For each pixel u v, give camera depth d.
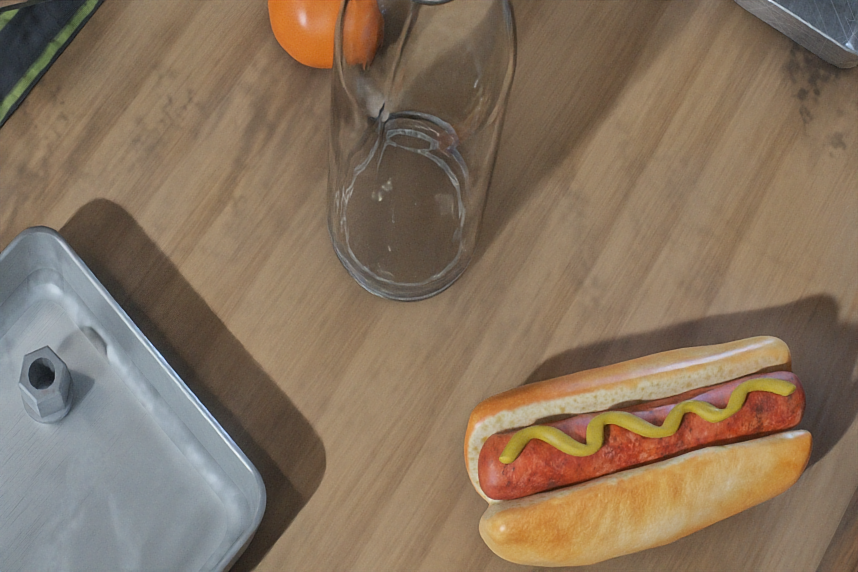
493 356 0.643
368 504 0.614
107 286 0.648
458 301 0.653
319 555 0.605
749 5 0.709
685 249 0.668
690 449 0.590
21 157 0.671
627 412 0.591
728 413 0.585
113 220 0.661
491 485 0.575
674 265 0.664
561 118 0.692
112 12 0.704
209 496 0.609
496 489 0.575
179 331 0.641
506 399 0.591
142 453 0.615
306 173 0.674
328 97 0.691
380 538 0.609
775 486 0.591
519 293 0.656
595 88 0.699
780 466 0.584
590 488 0.572
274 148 0.679
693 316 0.655
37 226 0.625
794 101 0.702
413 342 0.644
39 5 0.702
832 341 0.652
